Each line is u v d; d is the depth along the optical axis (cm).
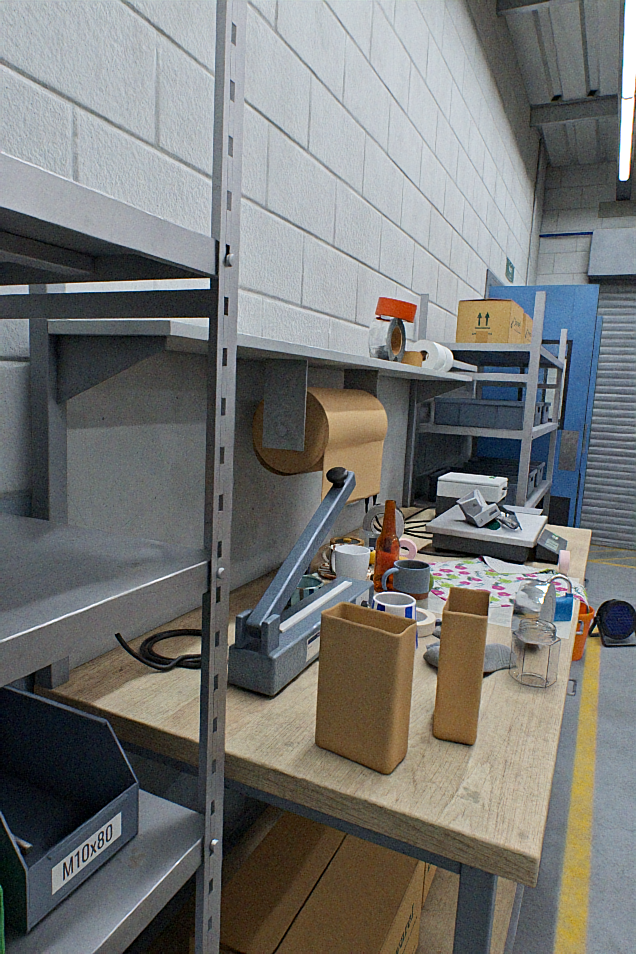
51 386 89.7
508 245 450.5
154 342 82.1
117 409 105.8
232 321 63.1
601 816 208.7
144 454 113.2
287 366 130.1
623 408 585.8
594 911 169.5
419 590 137.3
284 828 128.8
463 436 379.0
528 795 76.0
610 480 595.9
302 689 100.1
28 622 45.9
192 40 118.4
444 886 146.7
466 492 231.1
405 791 75.7
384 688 77.3
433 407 307.8
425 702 97.8
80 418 98.6
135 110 107.1
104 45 99.5
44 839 66.5
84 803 71.7
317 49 163.0
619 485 592.9
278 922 105.5
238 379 138.9
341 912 108.2
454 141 291.7
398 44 214.6
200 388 126.5
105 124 101.7
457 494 232.7
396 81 216.5
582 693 296.5
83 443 99.7
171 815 72.3
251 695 97.3
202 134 124.1
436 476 277.3
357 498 152.6
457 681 85.7
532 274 581.9
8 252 60.5
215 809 70.3
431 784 77.3
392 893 113.4
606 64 408.2
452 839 69.8
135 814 68.0
